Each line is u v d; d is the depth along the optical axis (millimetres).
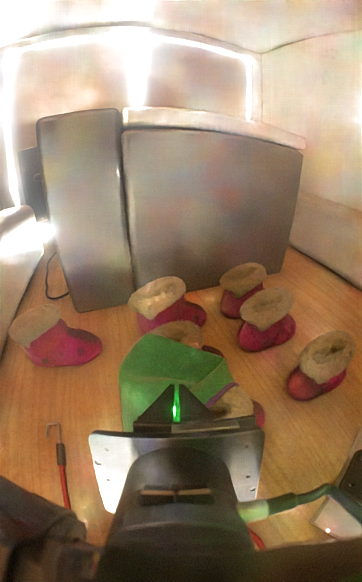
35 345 310
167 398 166
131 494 62
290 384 295
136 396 208
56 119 251
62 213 349
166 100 877
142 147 334
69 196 338
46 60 513
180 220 444
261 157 416
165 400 162
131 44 608
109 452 93
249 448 93
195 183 408
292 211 535
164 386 199
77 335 360
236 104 982
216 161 393
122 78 732
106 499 87
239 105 990
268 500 55
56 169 302
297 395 281
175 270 511
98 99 766
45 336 310
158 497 53
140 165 353
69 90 680
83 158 309
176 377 253
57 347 331
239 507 54
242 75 861
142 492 54
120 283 477
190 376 263
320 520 110
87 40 516
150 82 788
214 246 511
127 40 584
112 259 439
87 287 452
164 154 355
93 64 629
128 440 94
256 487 88
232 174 421
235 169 416
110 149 317
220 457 92
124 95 797
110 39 553
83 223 375
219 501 55
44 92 632
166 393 178
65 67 586
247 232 522
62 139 276
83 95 725
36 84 584
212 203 446
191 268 524
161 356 250
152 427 110
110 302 495
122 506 55
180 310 395
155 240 450
